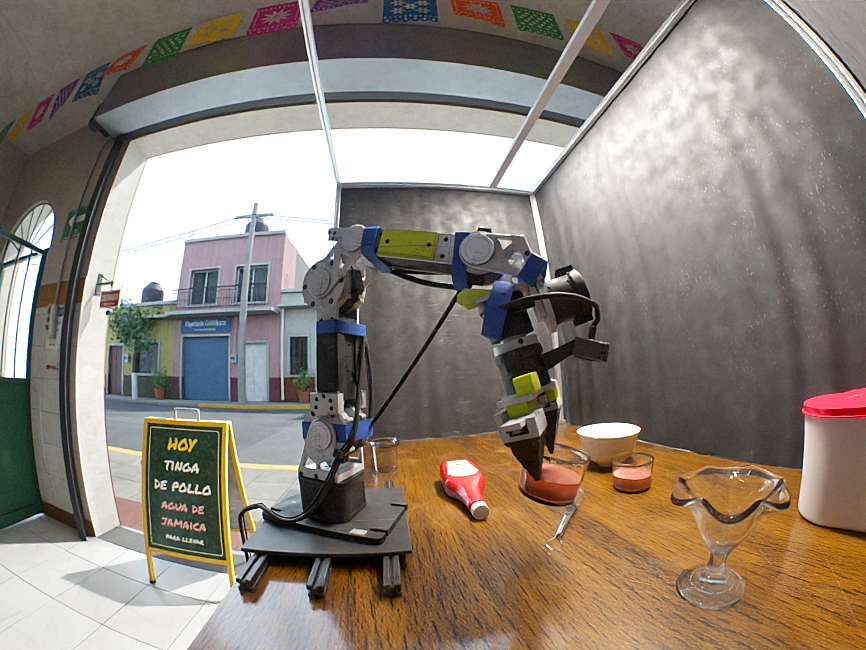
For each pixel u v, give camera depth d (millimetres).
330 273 422
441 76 1289
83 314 1062
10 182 948
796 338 294
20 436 756
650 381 685
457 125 1674
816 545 104
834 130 143
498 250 344
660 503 355
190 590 765
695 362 540
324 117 779
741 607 106
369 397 453
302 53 1112
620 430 630
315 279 426
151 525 830
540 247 1242
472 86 1357
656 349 669
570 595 219
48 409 908
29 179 1059
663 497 371
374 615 219
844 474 112
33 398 889
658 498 373
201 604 706
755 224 360
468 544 356
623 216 757
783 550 133
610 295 846
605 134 758
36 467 814
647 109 570
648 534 287
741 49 244
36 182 1072
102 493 1002
